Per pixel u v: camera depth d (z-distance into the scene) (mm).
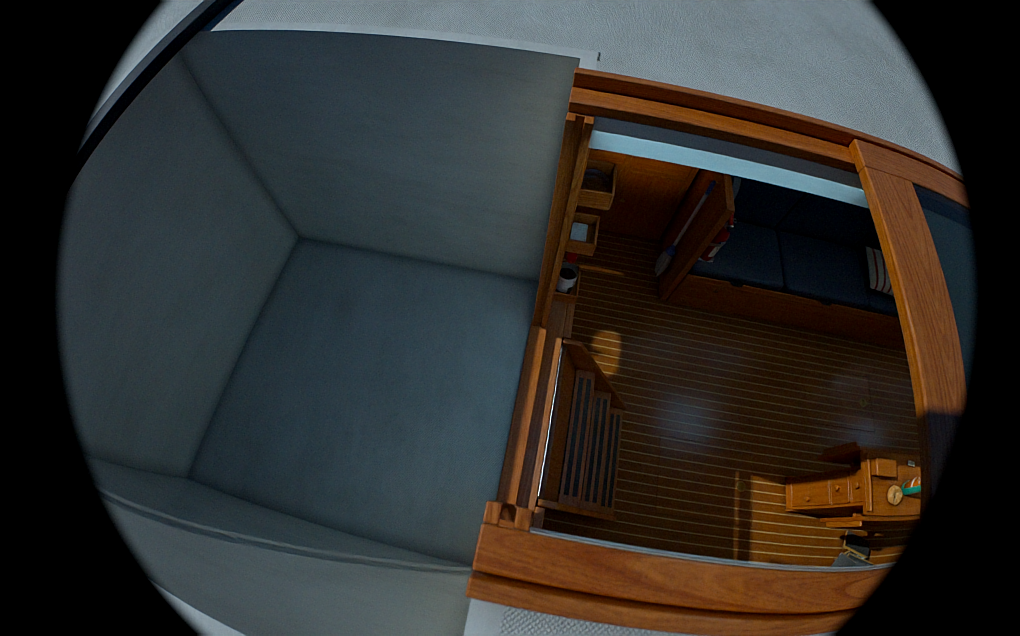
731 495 2239
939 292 510
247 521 912
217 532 714
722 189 2036
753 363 2623
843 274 2474
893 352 2682
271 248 1521
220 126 1142
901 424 2429
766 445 2374
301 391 1389
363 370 1433
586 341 2663
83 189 741
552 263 1148
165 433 1122
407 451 1312
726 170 748
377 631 482
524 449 1317
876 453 1654
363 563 850
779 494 2238
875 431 2411
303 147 1186
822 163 679
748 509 2201
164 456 1122
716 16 917
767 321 2772
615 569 375
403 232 1502
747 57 834
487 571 372
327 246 1673
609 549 384
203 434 1295
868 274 2488
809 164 687
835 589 359
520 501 1276
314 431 1328
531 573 372
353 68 909
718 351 2657
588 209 2920
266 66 935
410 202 1332
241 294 1398
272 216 1490
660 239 3068
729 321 2763
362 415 1360
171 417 1142
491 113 960
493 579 359
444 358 1464
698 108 698
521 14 871
